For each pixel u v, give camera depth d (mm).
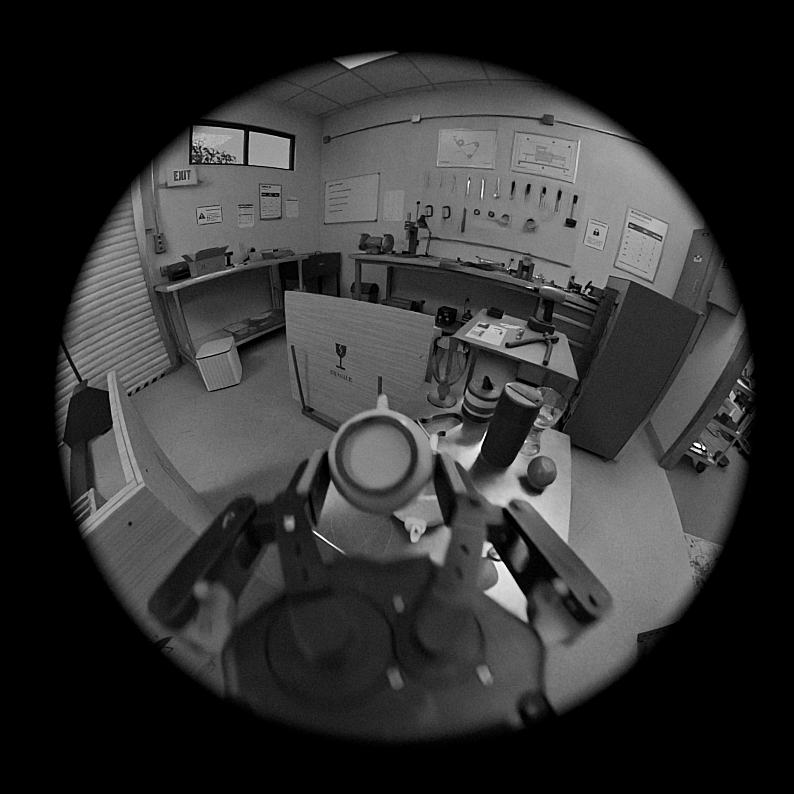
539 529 75
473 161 1689
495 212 1901
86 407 897
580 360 1441
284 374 1928
